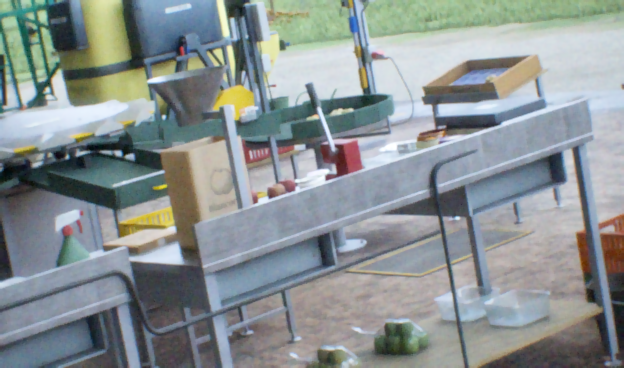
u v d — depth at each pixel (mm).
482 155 5779
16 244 8437
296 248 5459
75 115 8510
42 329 4679
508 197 6098
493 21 23282
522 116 6024
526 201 9841
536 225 9103
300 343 7528
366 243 9513
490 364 6614
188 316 7203
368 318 7748
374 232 9793
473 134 5767
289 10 36681
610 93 13801
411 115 14456
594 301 6495
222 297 5270
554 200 9707
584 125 6112
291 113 9804
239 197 5200
